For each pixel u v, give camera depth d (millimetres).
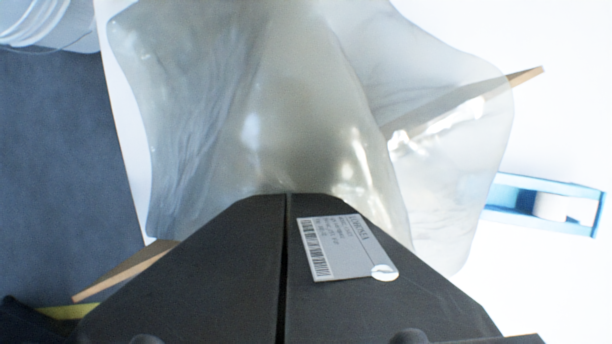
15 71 1026
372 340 53
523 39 191
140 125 214
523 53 192
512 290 212
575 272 207
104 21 207
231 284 67
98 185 1055
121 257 1083
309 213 98
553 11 187
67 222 1082
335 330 55
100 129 1030
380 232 87
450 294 63
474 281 213
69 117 1032
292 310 60
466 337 52
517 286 211
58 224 1086
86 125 1032
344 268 72
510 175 181
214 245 82
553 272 208
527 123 198
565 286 209
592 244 204
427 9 193
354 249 79
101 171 1048
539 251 207
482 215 186
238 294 64
